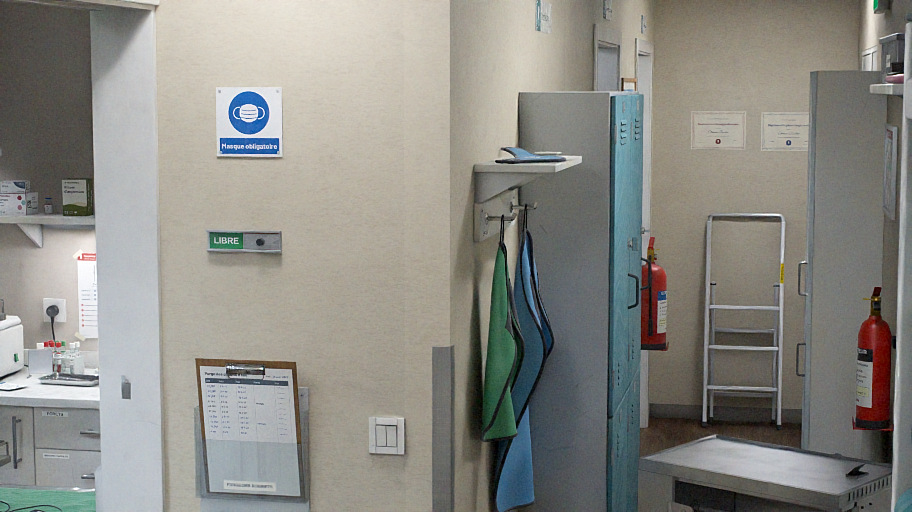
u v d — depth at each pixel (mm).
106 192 3463
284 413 3408
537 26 4455
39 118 5409
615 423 4293
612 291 4187
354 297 3394
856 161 6154
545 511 4278
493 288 3628
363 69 3337
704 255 8687
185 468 3513
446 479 3394
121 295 3481
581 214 4174
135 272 3469
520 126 4182
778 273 8617
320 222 3391
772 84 8519
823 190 6190
